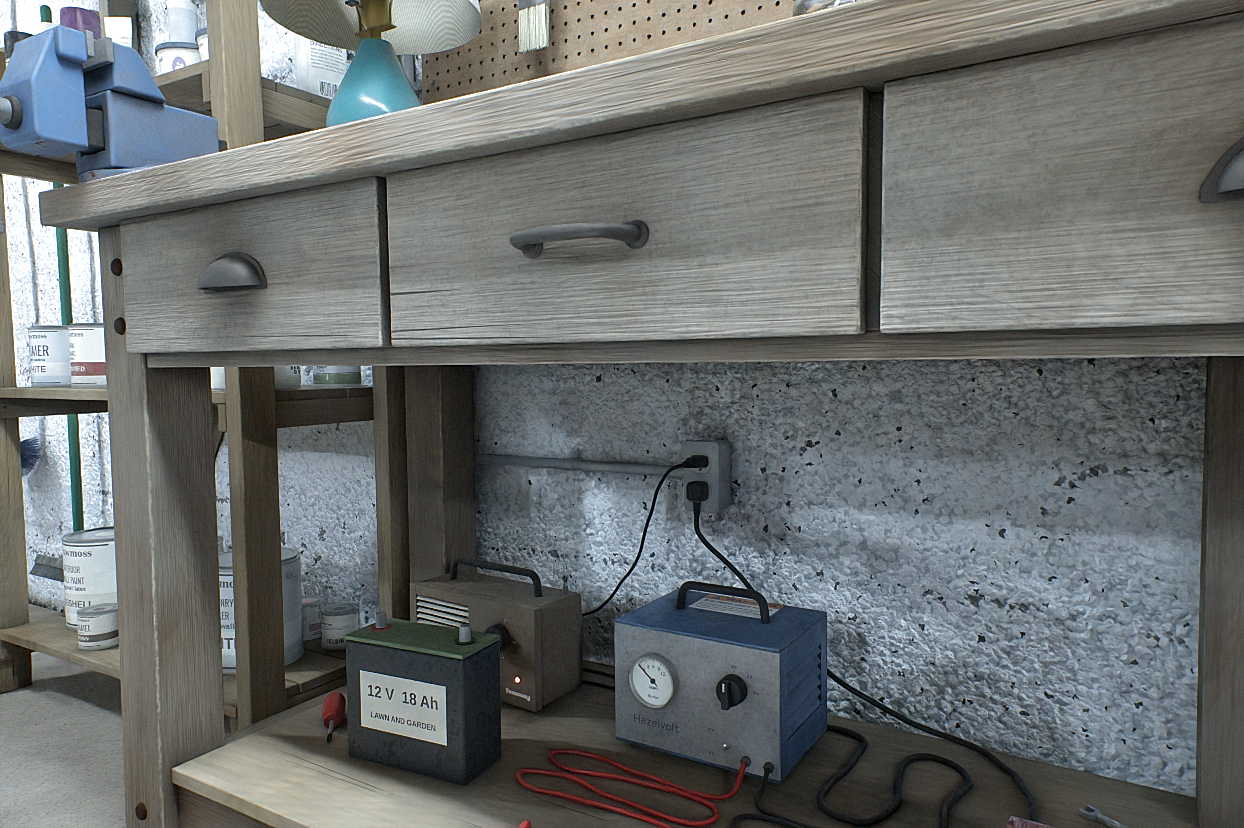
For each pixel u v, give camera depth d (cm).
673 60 55.7
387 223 76.5
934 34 47.1
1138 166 44.9
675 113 57.4
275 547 136.7
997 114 48.2
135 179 90.2
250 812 95.7
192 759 106.4
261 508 134.3
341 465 174.1
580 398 140.7
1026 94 47.4
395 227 74.3
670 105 56.1
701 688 100.0
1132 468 99.4
